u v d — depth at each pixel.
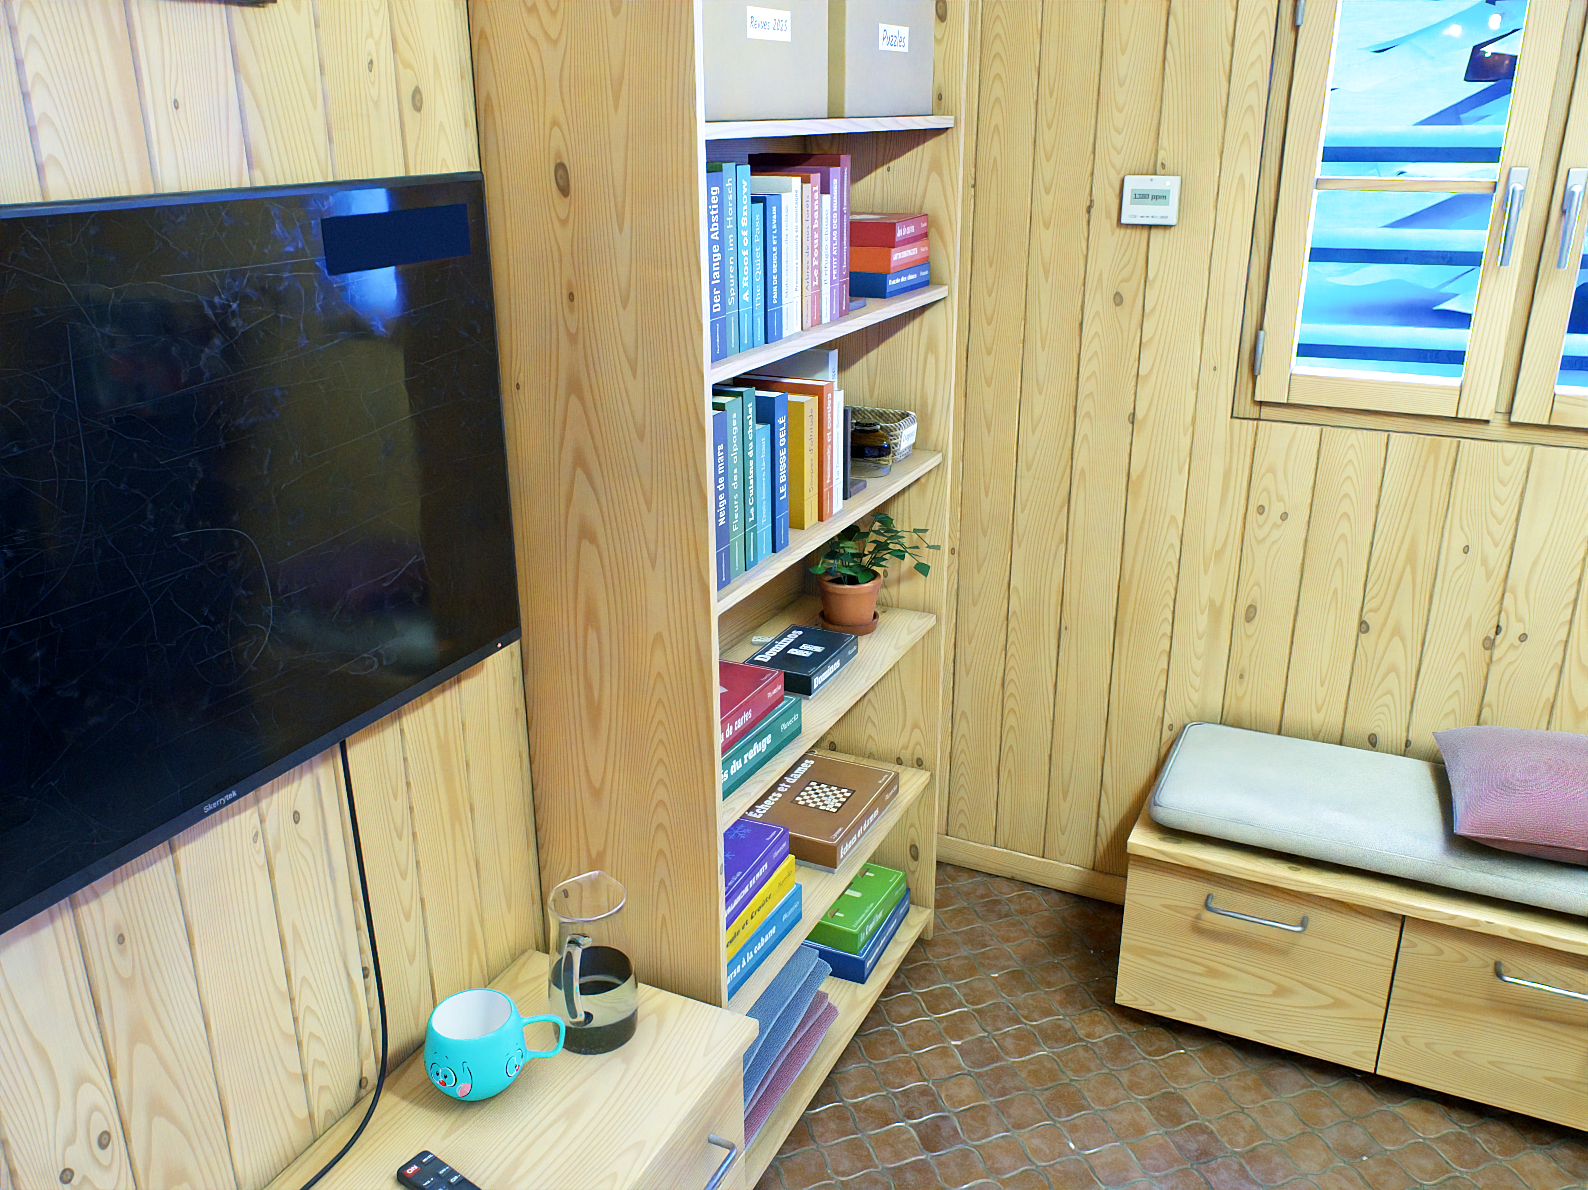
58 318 1.046
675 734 1.736
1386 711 2.524
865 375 2.434
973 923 2.842
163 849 1.311
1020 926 2.831
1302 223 2.314
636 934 1.885
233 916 1.407
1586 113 2.087
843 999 2.480
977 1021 2.541
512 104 1.539
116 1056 1.296
